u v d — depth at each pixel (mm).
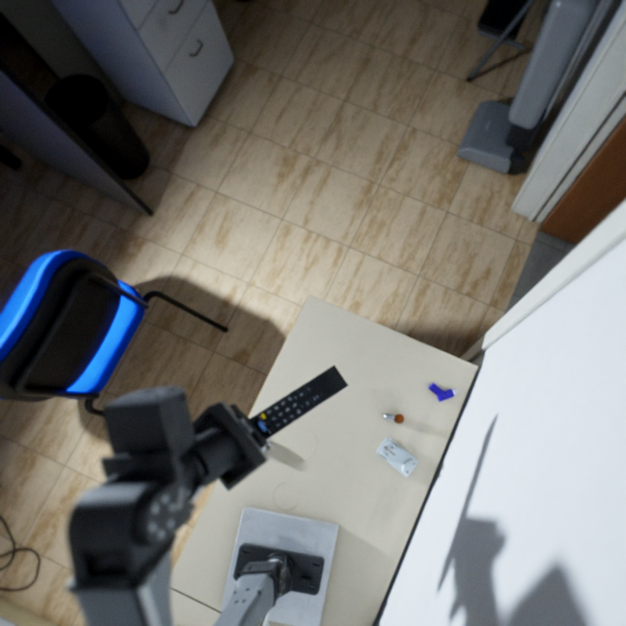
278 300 1637
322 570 748
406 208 1704
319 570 748
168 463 325
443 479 739
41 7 1357
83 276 886
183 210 1702
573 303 453
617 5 1197
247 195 1713
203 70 1613
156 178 1726
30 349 840
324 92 1796
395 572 811
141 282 1649
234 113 1778
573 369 375
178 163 1738
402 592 674
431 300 1637
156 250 1672
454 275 1655
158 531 297
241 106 1784
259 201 1709
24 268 1659
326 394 579
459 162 1739
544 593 266
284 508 792
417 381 834
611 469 252
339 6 1871
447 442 863
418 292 1643
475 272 1657
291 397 567
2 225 1690
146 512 285
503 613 308
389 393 830
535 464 368
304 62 1821
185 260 1665
